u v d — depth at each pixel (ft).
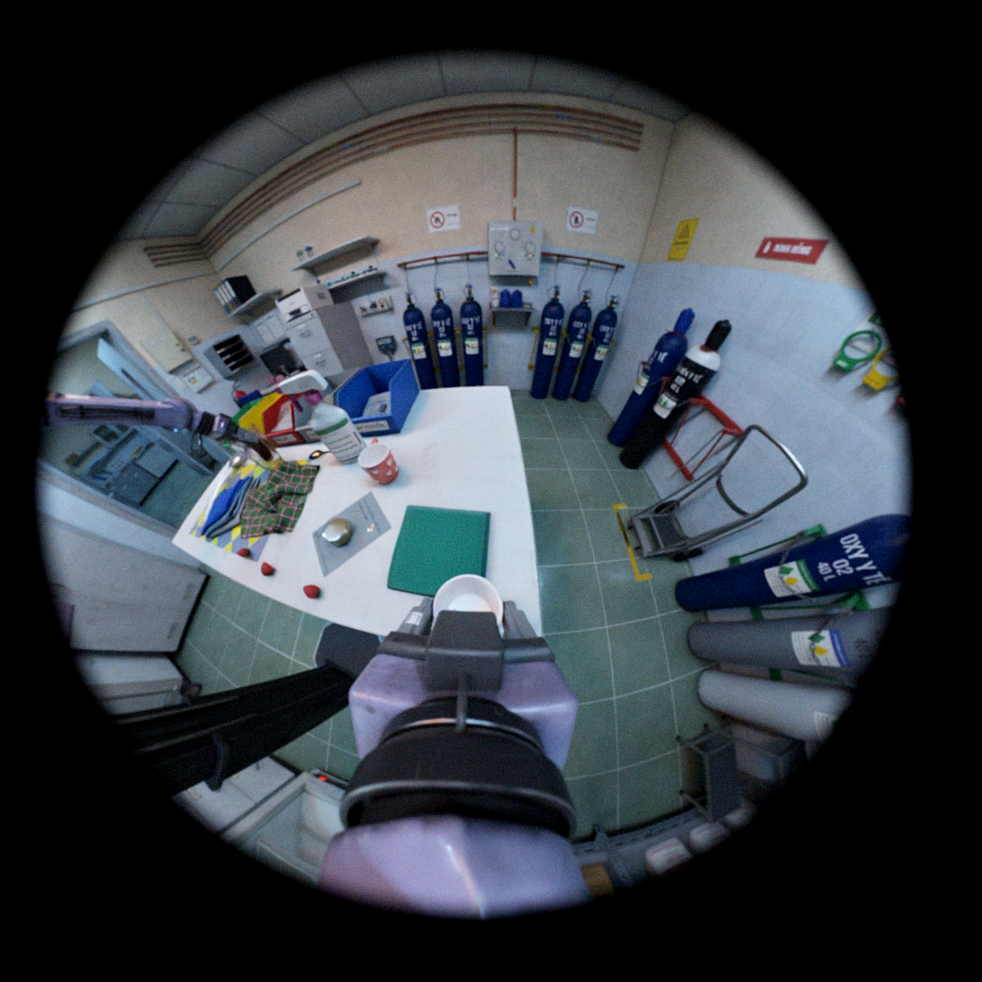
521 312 5.066
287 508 1.060
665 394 3.035
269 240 2.346
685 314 2.148
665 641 2.228
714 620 2.077
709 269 1.530
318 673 1.549
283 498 1.095
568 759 1.402
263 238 2.231
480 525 0.956
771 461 1.442
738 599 1.457
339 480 1.273
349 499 1.162
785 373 1.023
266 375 5.739
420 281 4.312
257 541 0.971
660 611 2.574
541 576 3.352
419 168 1.783
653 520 3.449
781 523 1.265
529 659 0.235
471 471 1.238
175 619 1.866
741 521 1.557
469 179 2.060
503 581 0.828
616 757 1.263
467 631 0.226
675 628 2.312
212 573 3.238
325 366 4.837
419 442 1.450
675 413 2.996
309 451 1.537
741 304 1.300
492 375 7.164
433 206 2.595
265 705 0.734
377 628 0.710
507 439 1.406
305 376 0.801
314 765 1.209
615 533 3.694
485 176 1.993
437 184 2.141
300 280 3.630
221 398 4.055
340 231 2.772
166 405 0.538
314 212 2.165
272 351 5.050
